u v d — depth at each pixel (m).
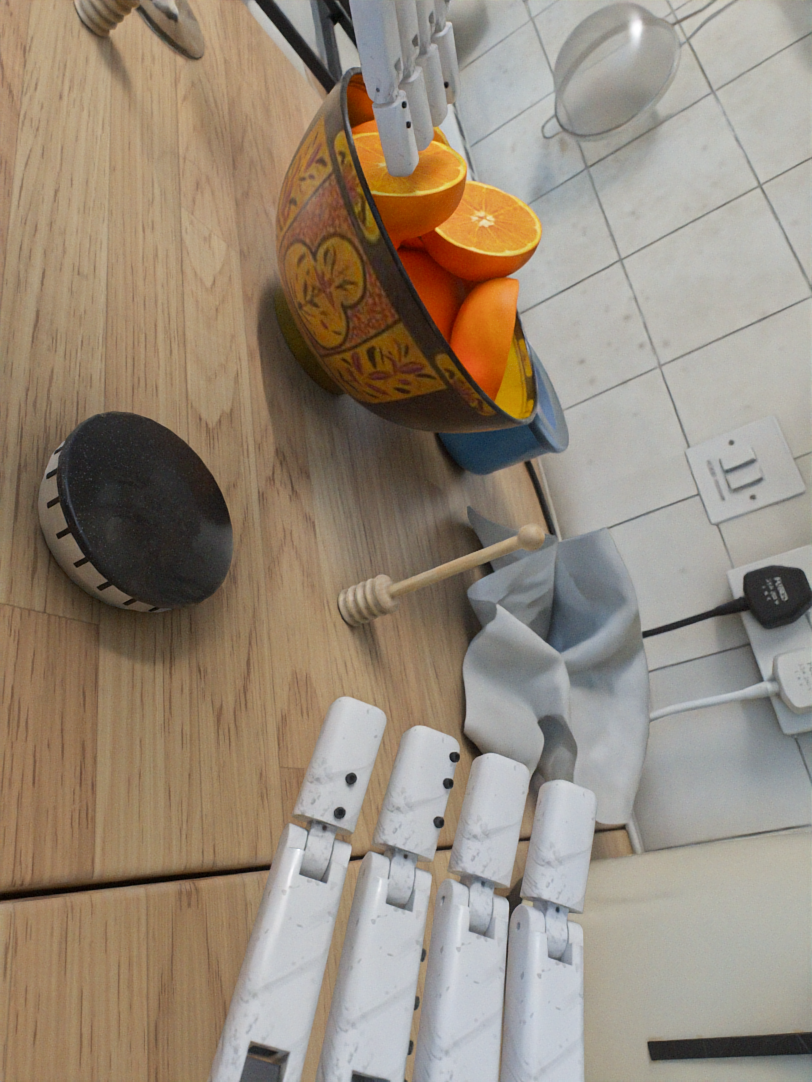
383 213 0.333
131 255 0.326
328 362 0.380
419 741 0.175
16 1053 0.180
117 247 0.319
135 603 0.243
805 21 0.784
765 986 0.316
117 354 0.296
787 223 0.733
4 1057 0.177
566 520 0.773
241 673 0.293
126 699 0.242
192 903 0.237
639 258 0.813
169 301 0.338
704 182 0.796
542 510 0.757
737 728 0.632
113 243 0.318
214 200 0.405
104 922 0.210
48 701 0.219
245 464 0.344
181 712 0.260
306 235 0.344
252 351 0.384
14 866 0.194
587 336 0.822
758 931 0.325
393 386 0.366
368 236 0.319
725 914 0.334
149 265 0.334
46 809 0.207
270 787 0.285
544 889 0.172
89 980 0.201
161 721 0.251
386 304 0.330
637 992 0.340
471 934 0.159
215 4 0.497
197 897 0.239
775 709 0.597
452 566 0.348
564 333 0.839
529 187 0.928
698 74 0.839
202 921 0.238
